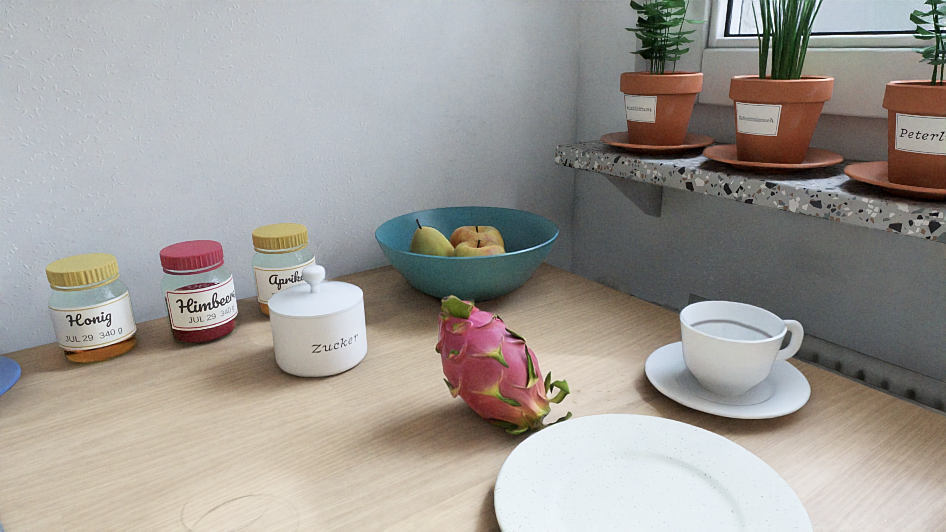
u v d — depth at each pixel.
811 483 0.458
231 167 0.779
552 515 0.418
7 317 0.686
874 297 0.756
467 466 0.482
